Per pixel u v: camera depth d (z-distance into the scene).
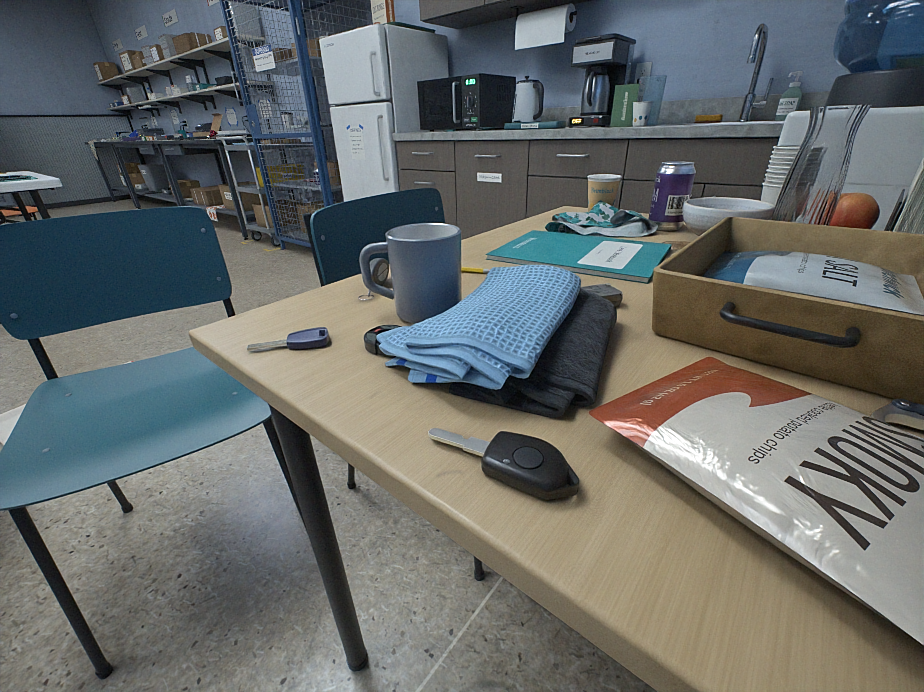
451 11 2.135
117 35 5.784
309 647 0.833
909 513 0.178
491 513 0.231
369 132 2.465
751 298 0.339
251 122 3.169
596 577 0.196
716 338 0.373
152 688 0.779
